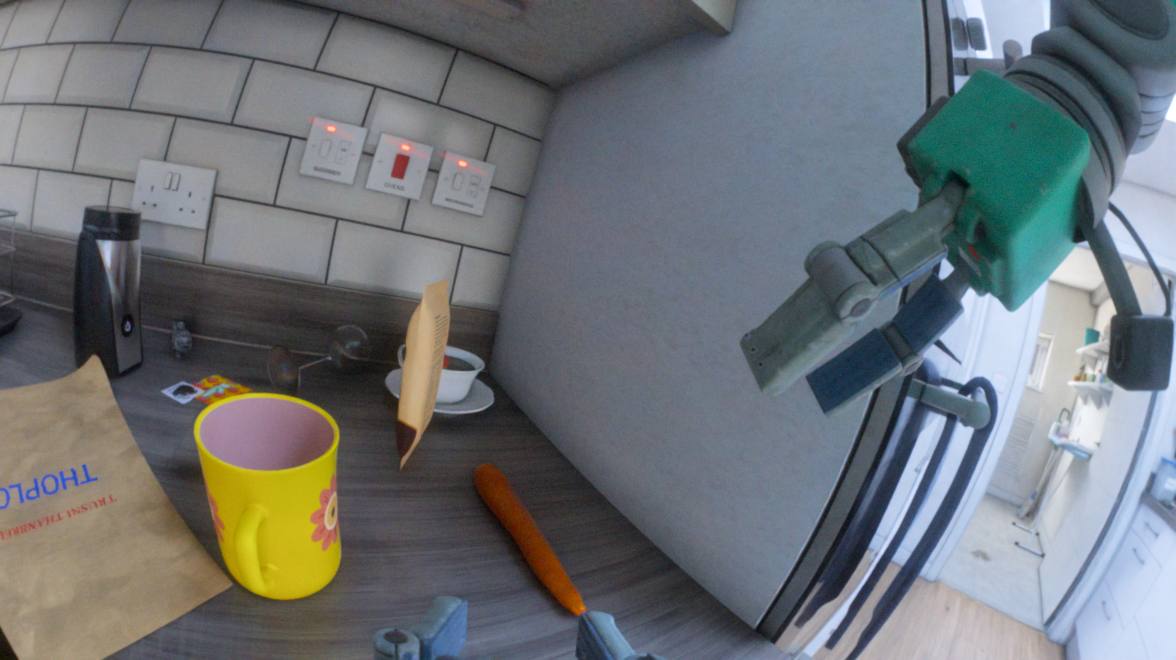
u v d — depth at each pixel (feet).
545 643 0.618
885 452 0.632
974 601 3.734
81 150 0.620
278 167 1.374
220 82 1.062
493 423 1.589
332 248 1.630
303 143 1.414
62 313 0.658
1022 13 1.805
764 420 0.855
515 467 1.298
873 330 0.509
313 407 0.665
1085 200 0.200
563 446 1.496
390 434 1.237
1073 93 0.167
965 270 0.387
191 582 0.358
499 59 1.760
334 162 1.501
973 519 6.924
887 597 1.360
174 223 1.085
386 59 1.507
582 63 1.664
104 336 0.619
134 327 0.778
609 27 1.305
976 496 4.360
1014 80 0.227
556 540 0.971
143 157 0.905
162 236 1.070
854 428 0.682
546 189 1.938
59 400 0.384
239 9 0.978
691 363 1.060
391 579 0.654
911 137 0.391
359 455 1.049
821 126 0.810
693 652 0.652
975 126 0.267
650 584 0.869
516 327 1.976
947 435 1.113
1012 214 0.228
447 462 1.195
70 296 0.712
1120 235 2.569
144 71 0.763
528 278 1.943
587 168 1.647
